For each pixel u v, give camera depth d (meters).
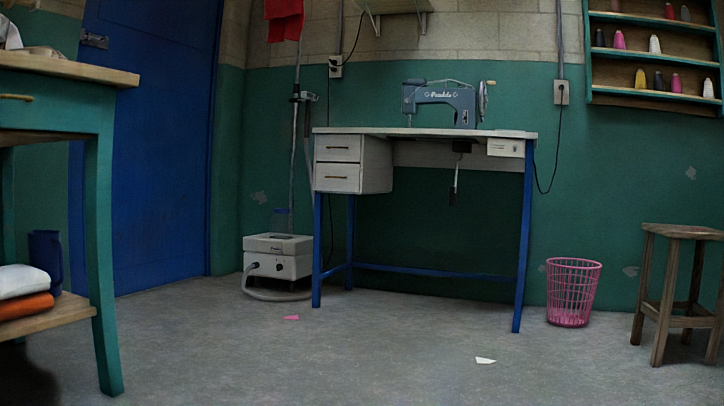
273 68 2.567
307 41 2.488
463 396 1.236
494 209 2.237
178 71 2.184
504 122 2.189
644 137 1.966
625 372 1.341
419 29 2.284
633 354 1.495
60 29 1.405
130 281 1.998
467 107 1.959
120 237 1.925
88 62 1.638
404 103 2.051
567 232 2.129
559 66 2.056
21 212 1.356
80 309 0.995
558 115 2.100
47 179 1.462
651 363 1.367
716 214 1.861
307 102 2.406
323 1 2.440
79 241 1.701
